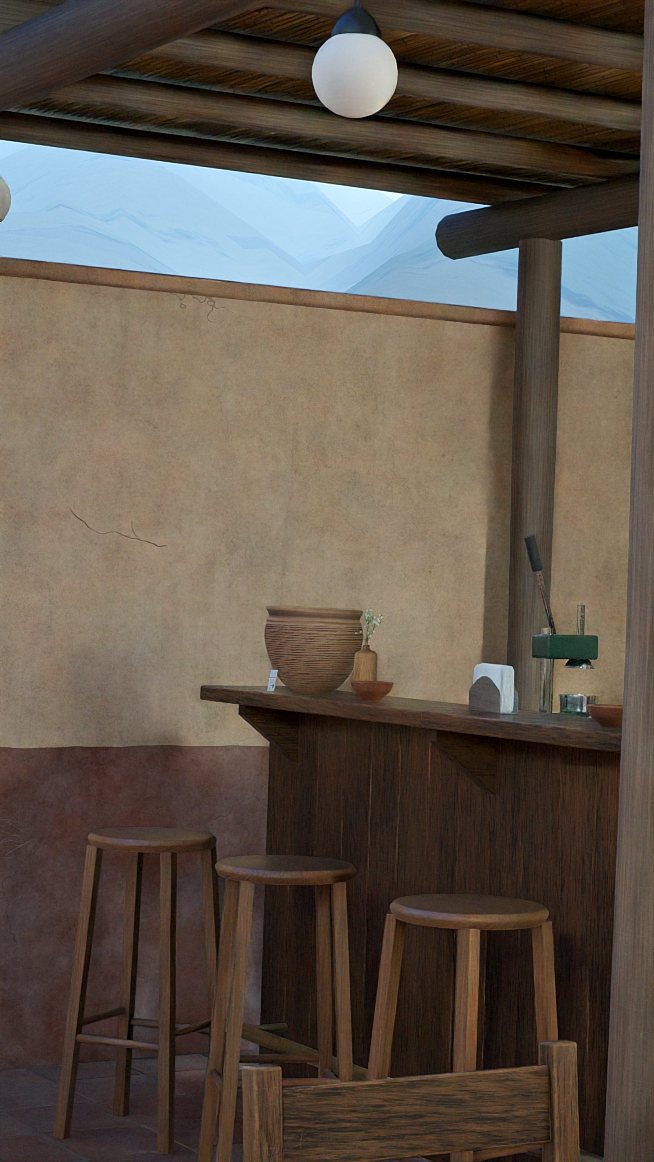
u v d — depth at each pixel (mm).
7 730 6725
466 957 4690
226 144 7172
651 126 3298
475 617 7522
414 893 5908
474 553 7516
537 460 7385
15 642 6733
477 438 7515
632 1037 3275
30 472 6748
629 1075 3276
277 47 5812
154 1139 5949
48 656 6785
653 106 3296
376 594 7335
